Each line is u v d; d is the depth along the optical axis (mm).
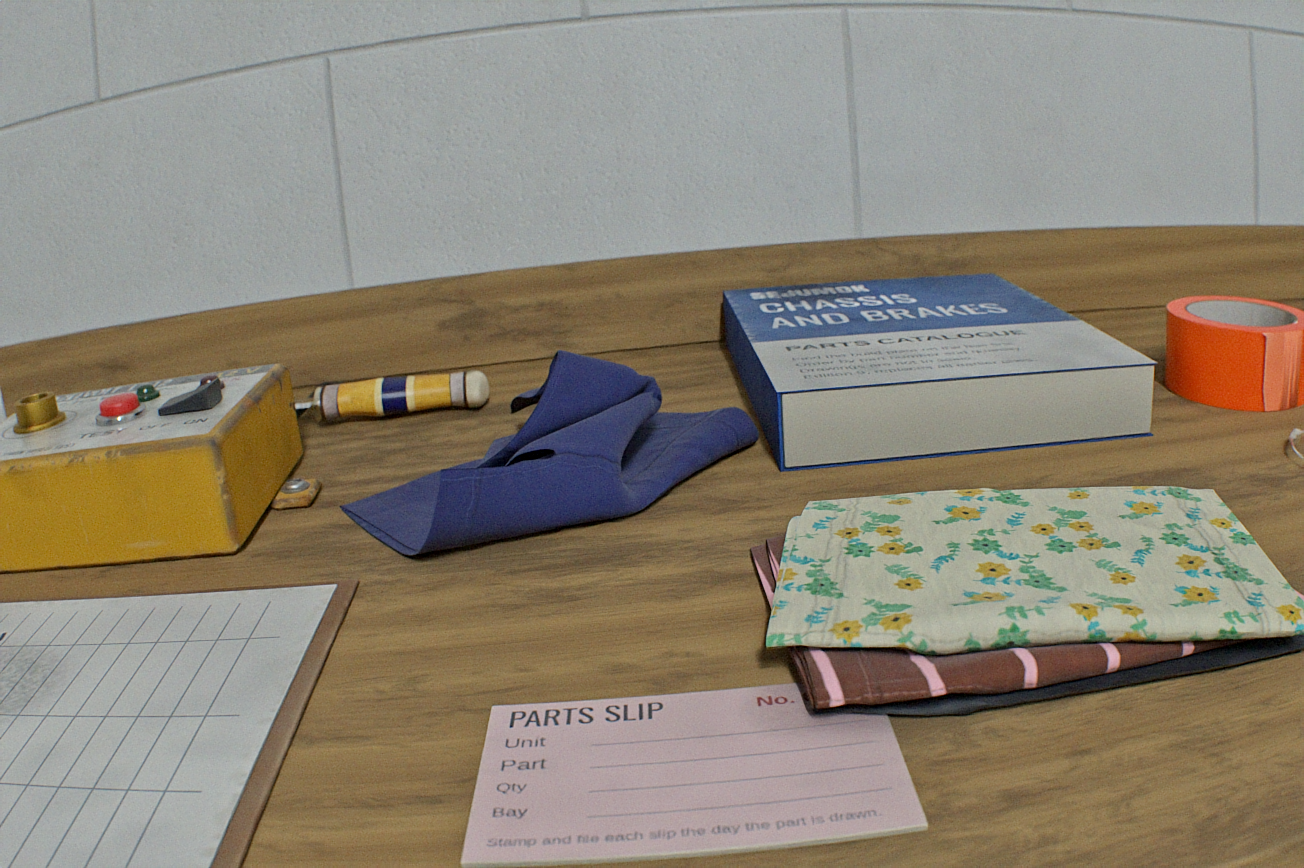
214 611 419
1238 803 254
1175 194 839
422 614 419
